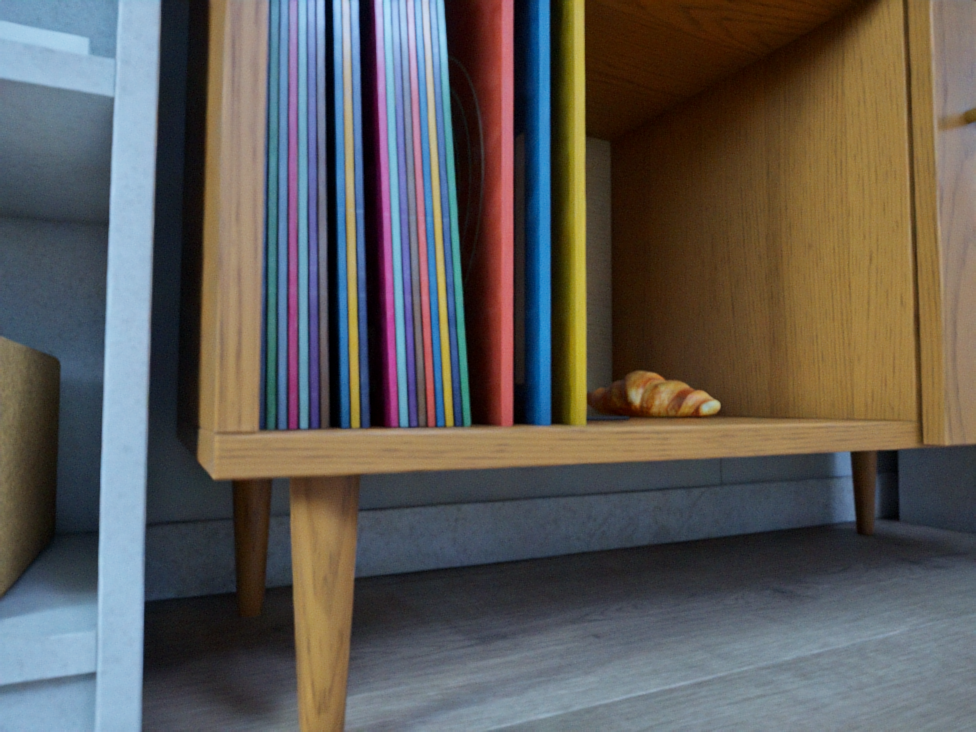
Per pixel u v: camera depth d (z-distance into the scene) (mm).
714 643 526
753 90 652
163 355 655
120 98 352
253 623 571
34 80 339
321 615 347
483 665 482
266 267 339
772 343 625
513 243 435
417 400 368
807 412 590
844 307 561
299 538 349
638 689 442
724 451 420
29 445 443
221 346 294
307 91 349
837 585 693
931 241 502
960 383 499
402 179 369
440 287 376
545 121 411
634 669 475
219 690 438
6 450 382
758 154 645
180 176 669
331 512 348
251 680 454
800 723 394
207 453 320
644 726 391
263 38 308
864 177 548
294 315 340
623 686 446
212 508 668
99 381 610
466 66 446
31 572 455
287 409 340
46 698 342
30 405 443
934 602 632
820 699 426
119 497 344
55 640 332
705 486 937
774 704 419
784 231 616
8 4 591
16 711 337
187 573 645
